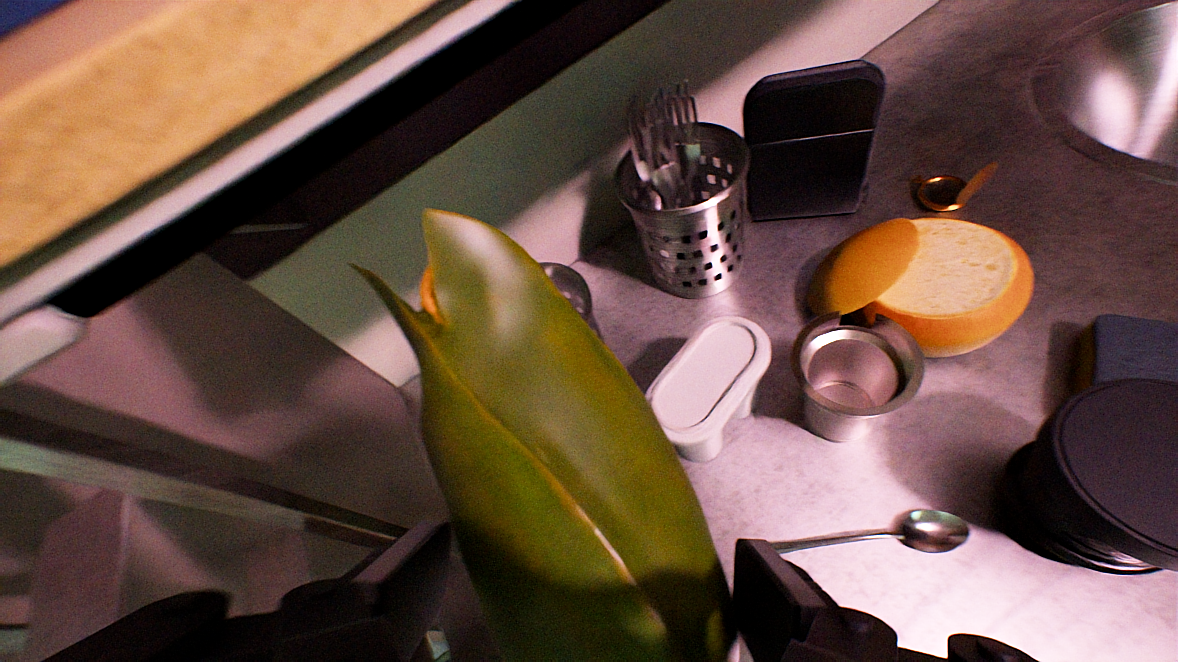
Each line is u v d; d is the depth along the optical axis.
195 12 0.108
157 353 0.427
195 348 0.441
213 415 0.494
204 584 0.648
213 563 0.631
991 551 0.318
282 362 0.497
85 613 0.316
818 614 0.081
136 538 0.542
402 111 0.152
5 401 0.392
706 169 0.467
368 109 0.146
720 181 0.468
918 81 0.560
